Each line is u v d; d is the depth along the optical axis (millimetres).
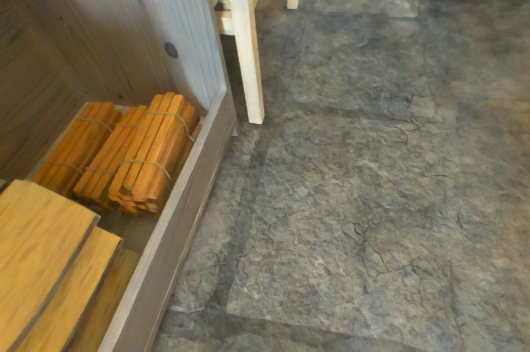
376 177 710
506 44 966
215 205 685
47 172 611
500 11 1069
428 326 531
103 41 632
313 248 618
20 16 624
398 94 862
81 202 614
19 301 343
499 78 881
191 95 707
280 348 522
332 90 885
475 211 650
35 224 365
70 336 408
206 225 658
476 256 597
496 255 596
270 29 1079
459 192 679
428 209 657
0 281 336
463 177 700
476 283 570
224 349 526
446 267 585
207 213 675
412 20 1075
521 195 667
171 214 496
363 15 1107
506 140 753
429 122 801
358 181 705
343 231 637
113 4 557
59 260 376
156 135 583
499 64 915
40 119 686
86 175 602
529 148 737
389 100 849
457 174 706
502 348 513
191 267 608
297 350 520
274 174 726
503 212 647
